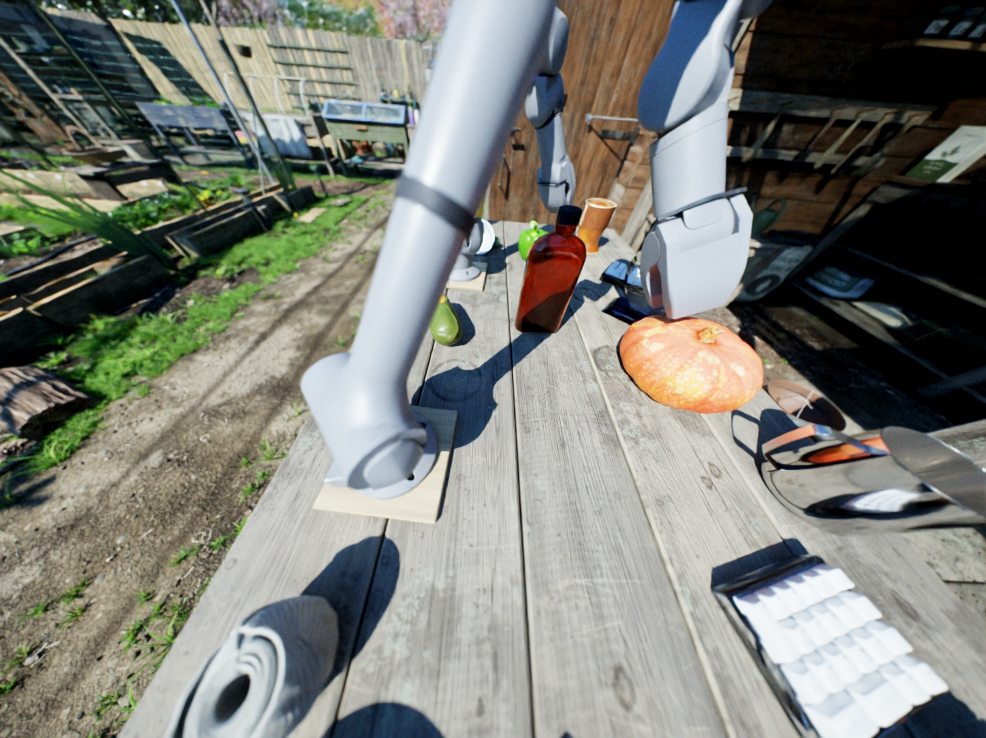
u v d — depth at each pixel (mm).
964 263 1441
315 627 159
